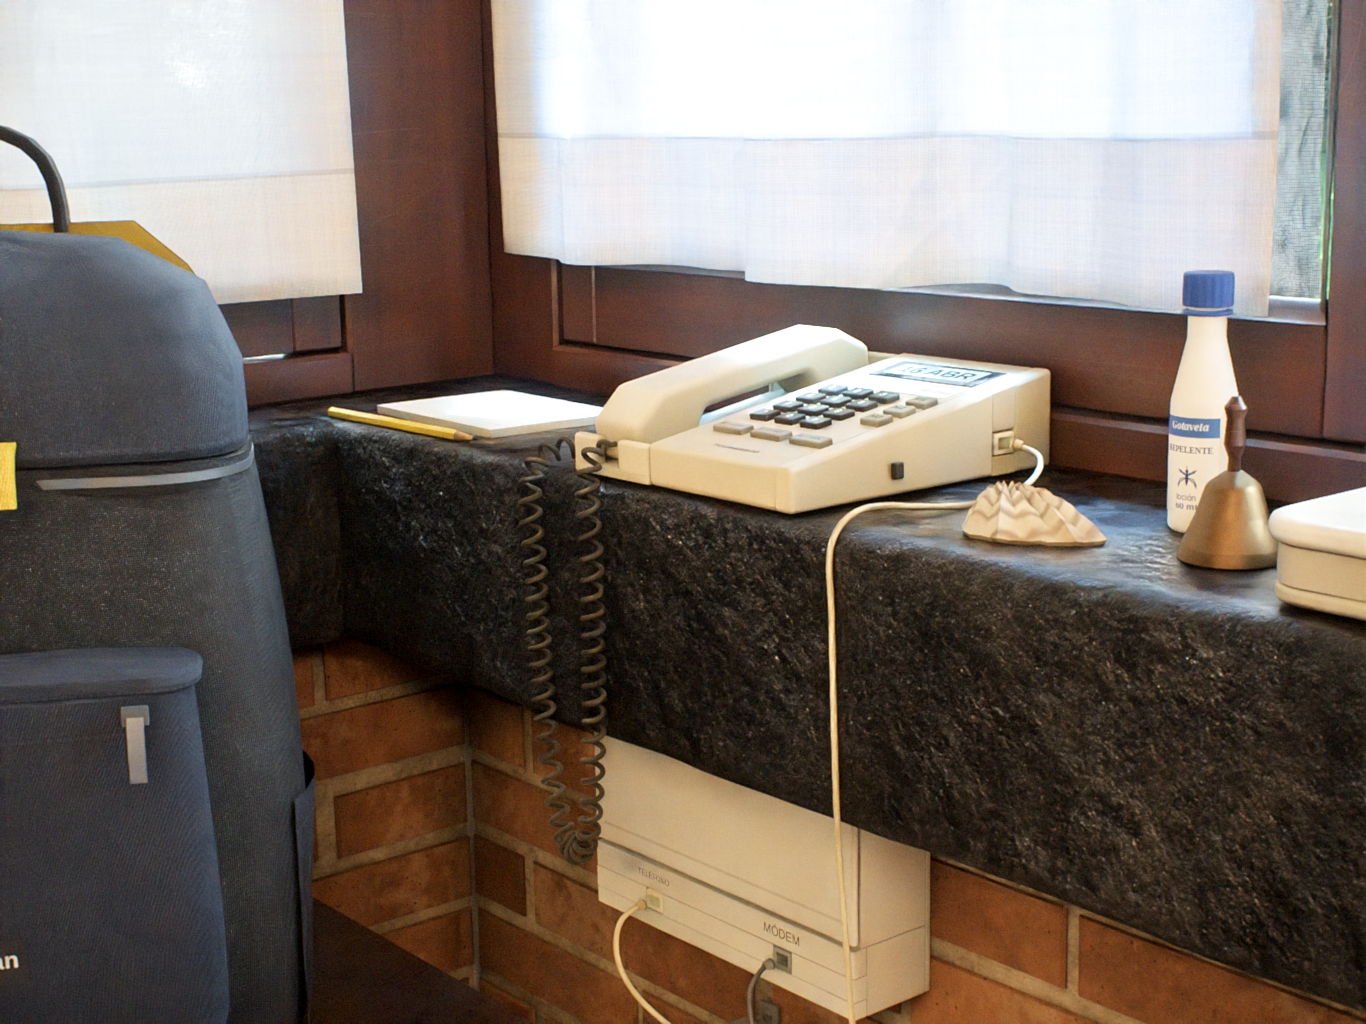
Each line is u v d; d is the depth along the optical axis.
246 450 1.041
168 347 0.998
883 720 1.003
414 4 1.504
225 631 1.021
